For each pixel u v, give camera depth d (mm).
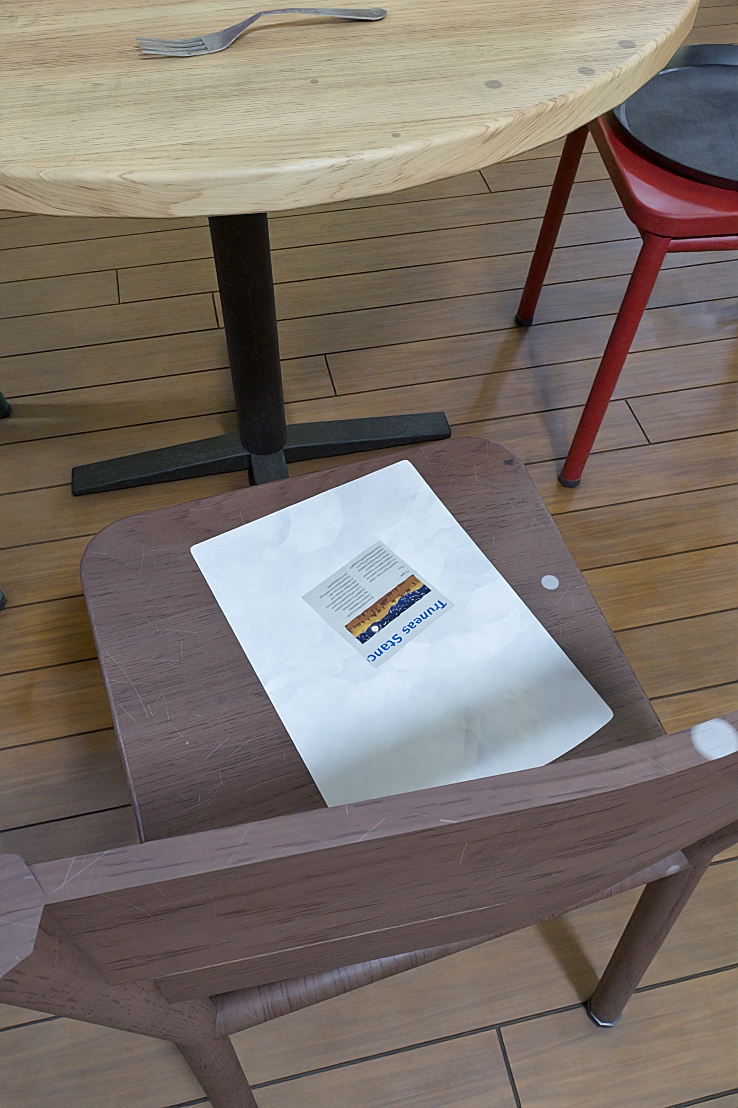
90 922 225
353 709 645
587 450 1326
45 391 1502
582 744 631
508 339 1594
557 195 1404
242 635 682
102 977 268
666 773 229
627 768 229
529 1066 912
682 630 1230
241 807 601
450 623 690
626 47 648
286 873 225
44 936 210
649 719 644
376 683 658
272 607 698
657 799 244
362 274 1704
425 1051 920
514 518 755
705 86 1206
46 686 1168
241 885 226
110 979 273
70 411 1474
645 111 1164
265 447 1344
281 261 1726
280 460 1352
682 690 1174
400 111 589
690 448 1437
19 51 634
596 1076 908
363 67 625
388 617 692
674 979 964
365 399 1498
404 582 712
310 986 566
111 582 711
